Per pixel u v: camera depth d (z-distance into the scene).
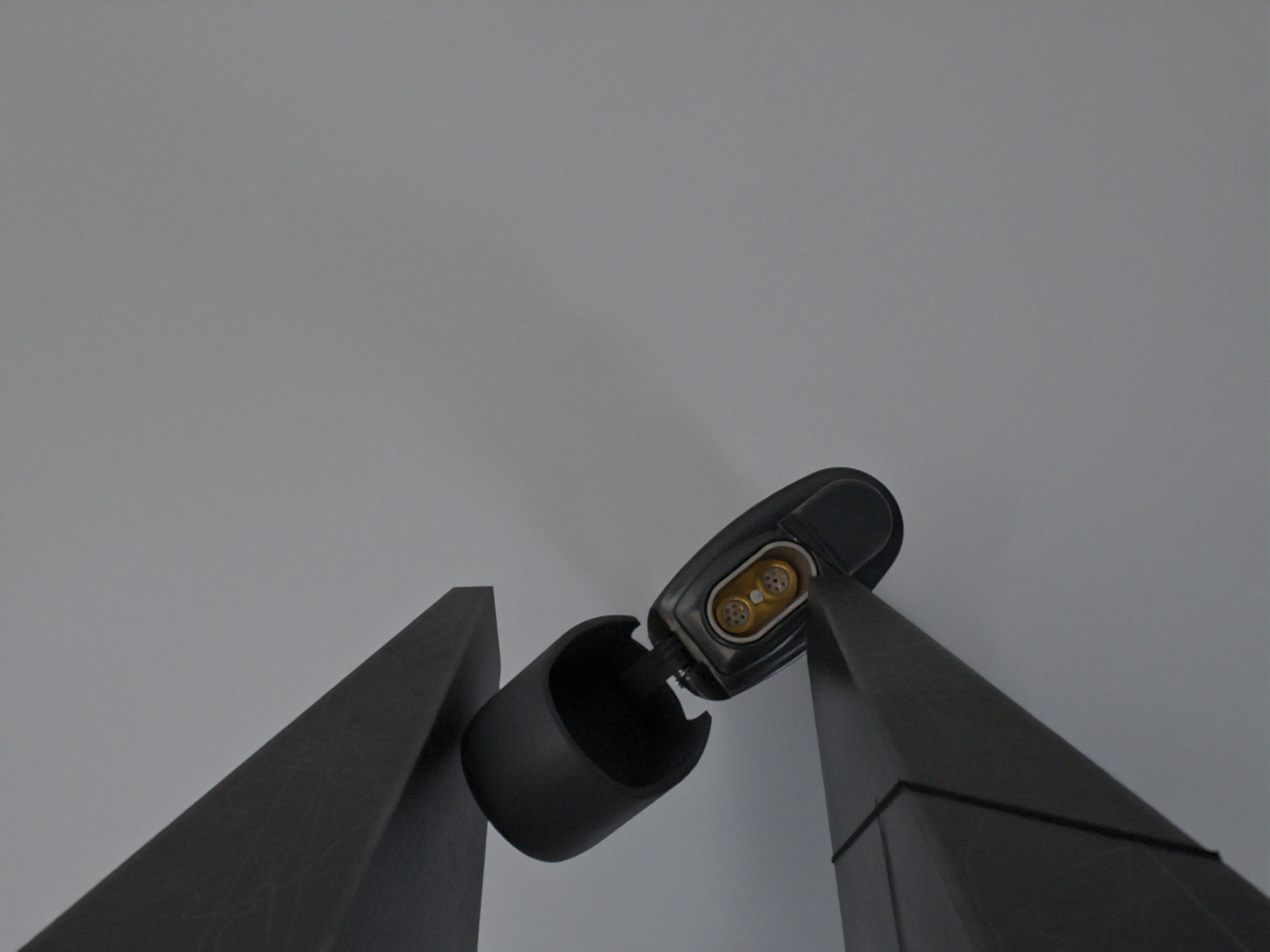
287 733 0.071
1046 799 0.058
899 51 0.195
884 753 0.066
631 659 0.110
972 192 0.185
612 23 0.200
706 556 0.111
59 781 0.166
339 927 0.050
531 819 0.073
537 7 0.202
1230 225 0.181
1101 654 0.162
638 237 0.187
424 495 0.176
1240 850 0.153
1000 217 0.184
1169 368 0.174
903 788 0.060
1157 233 0.181
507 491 0.175
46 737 0.169
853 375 0.177
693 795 0.160
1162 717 0.159
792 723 0.162
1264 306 0.176
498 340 0.183
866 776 0.072
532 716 0.073
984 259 0.182
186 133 0.200
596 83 0.197
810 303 0.181
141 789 0.165
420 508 0.175
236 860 0.056
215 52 0.205
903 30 0.196
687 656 0.110
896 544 0.111
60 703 0.170
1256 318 0.176
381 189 0.193
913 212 0.185
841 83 0.193
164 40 0.206
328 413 0.181
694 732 0.099
